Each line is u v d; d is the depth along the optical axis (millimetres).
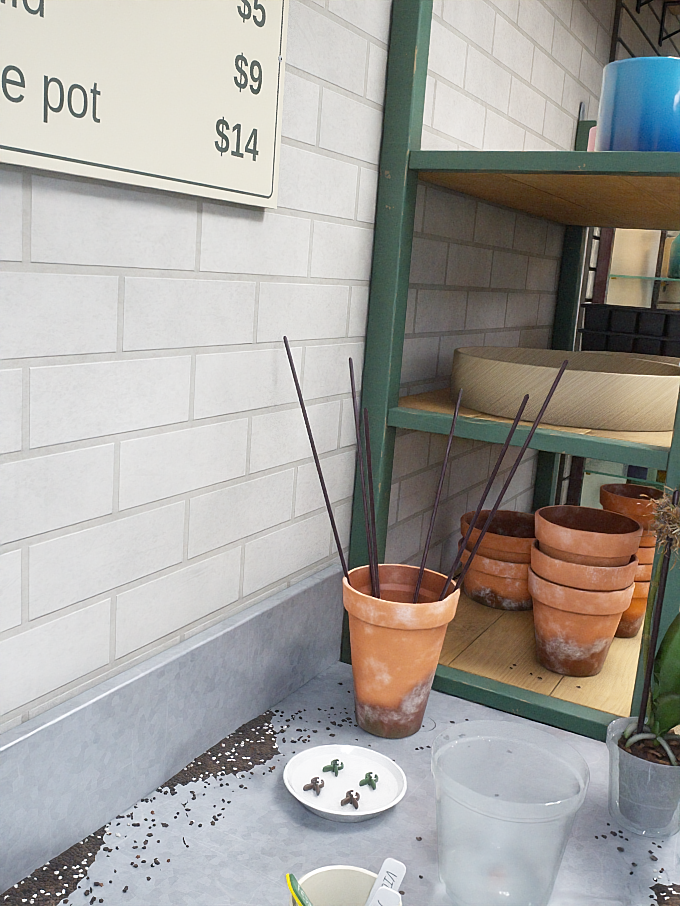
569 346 2021
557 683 1239
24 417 715
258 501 1045
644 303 2767
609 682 1252
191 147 819
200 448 929
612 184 1156
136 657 891
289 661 1129
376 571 988
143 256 807
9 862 748
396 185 1163
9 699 749
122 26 720
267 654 1077
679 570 1055
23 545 736
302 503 1138
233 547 1014
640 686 1097
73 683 816
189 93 804
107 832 842
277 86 921
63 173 710
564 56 1791
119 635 862
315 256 1069
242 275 945
